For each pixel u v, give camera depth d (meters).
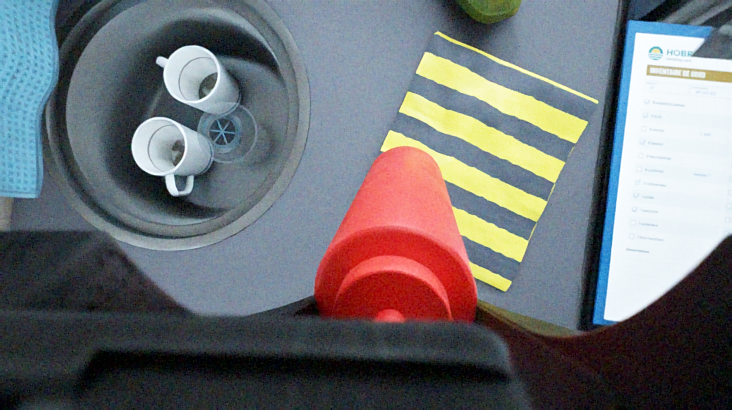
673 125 0.366
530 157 0.384
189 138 0.474
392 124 0.398
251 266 0.407
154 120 0.468
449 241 0.114
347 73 0.401
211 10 0.440
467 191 0.387
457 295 0.114
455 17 0.394
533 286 0.388
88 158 0.446
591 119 0.385
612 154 0.373
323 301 0.123
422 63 0.391
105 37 0.439
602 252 0.370
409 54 0.397
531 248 0.388
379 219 0.117
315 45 0.403
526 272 0.388
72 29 0.419
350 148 0.401
